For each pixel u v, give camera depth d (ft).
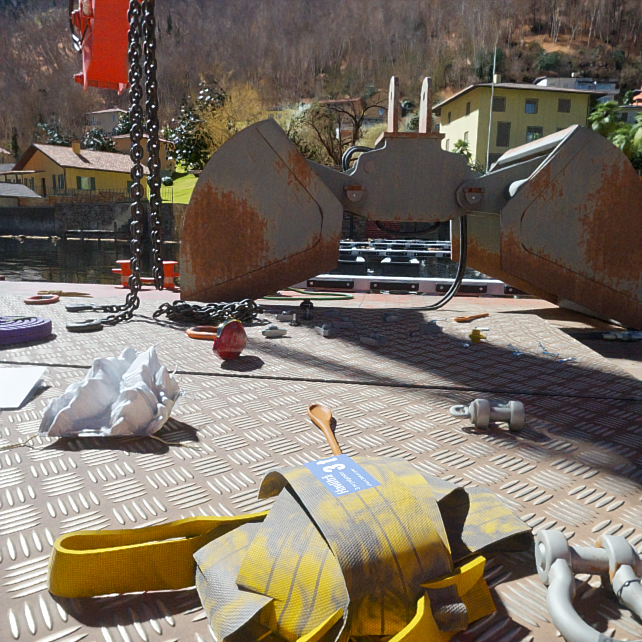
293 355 4.152
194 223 7.141
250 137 6.966
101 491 1.987
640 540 1.728
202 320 5.448
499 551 1.637
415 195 7.968
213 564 1.411
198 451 2.354
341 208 7.133
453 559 1.515
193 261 7.231
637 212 7.285
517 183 7.493
